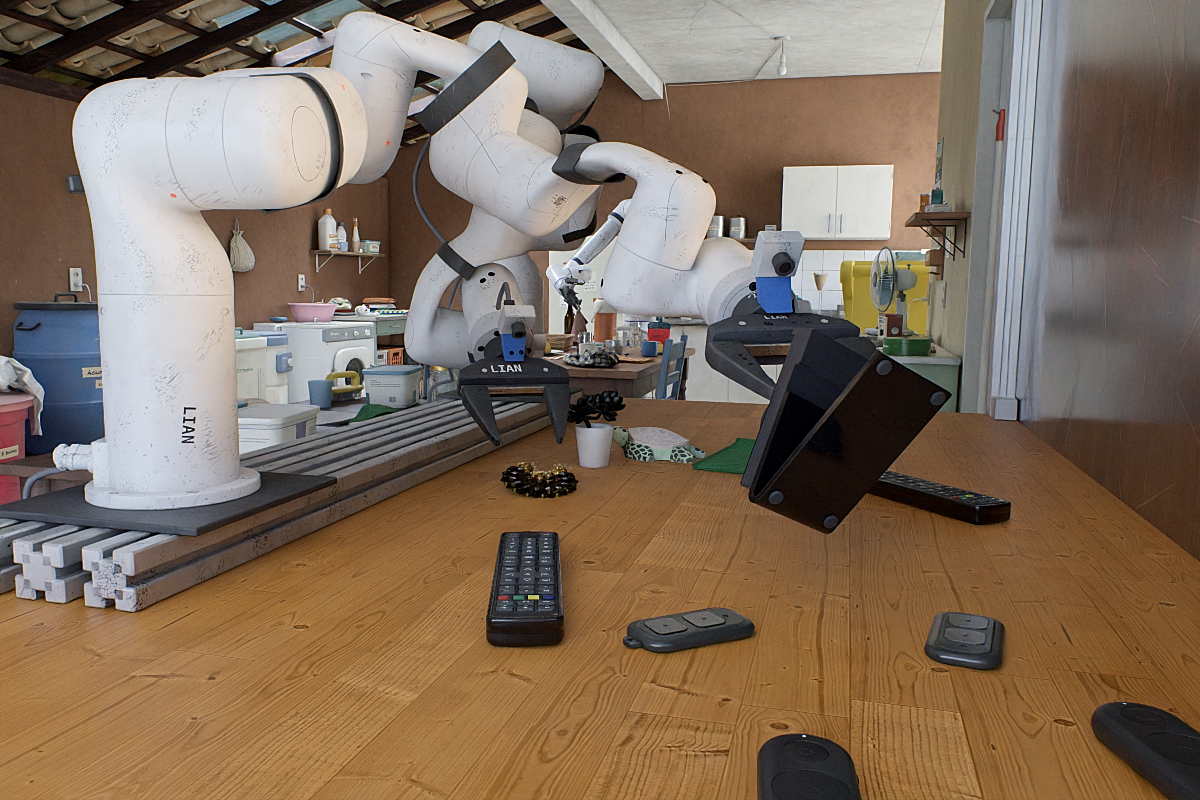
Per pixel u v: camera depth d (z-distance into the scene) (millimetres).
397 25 908
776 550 751
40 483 1708
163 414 676
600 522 833
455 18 5610
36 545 609
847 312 5721
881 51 6225
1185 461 775
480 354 1091
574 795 385
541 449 1201
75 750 417
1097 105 1111
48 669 503
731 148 7210
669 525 825
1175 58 845
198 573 646
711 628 554
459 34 5554
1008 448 1255
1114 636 572
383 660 521
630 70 6350
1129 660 535
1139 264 922
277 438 1611
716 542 772
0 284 4340
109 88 663
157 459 678
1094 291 1087
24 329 4158
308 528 777
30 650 529
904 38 5897
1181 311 800
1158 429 845
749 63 6604
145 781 392
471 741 430
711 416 1531
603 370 3878
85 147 654
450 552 733
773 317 759
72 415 4258
